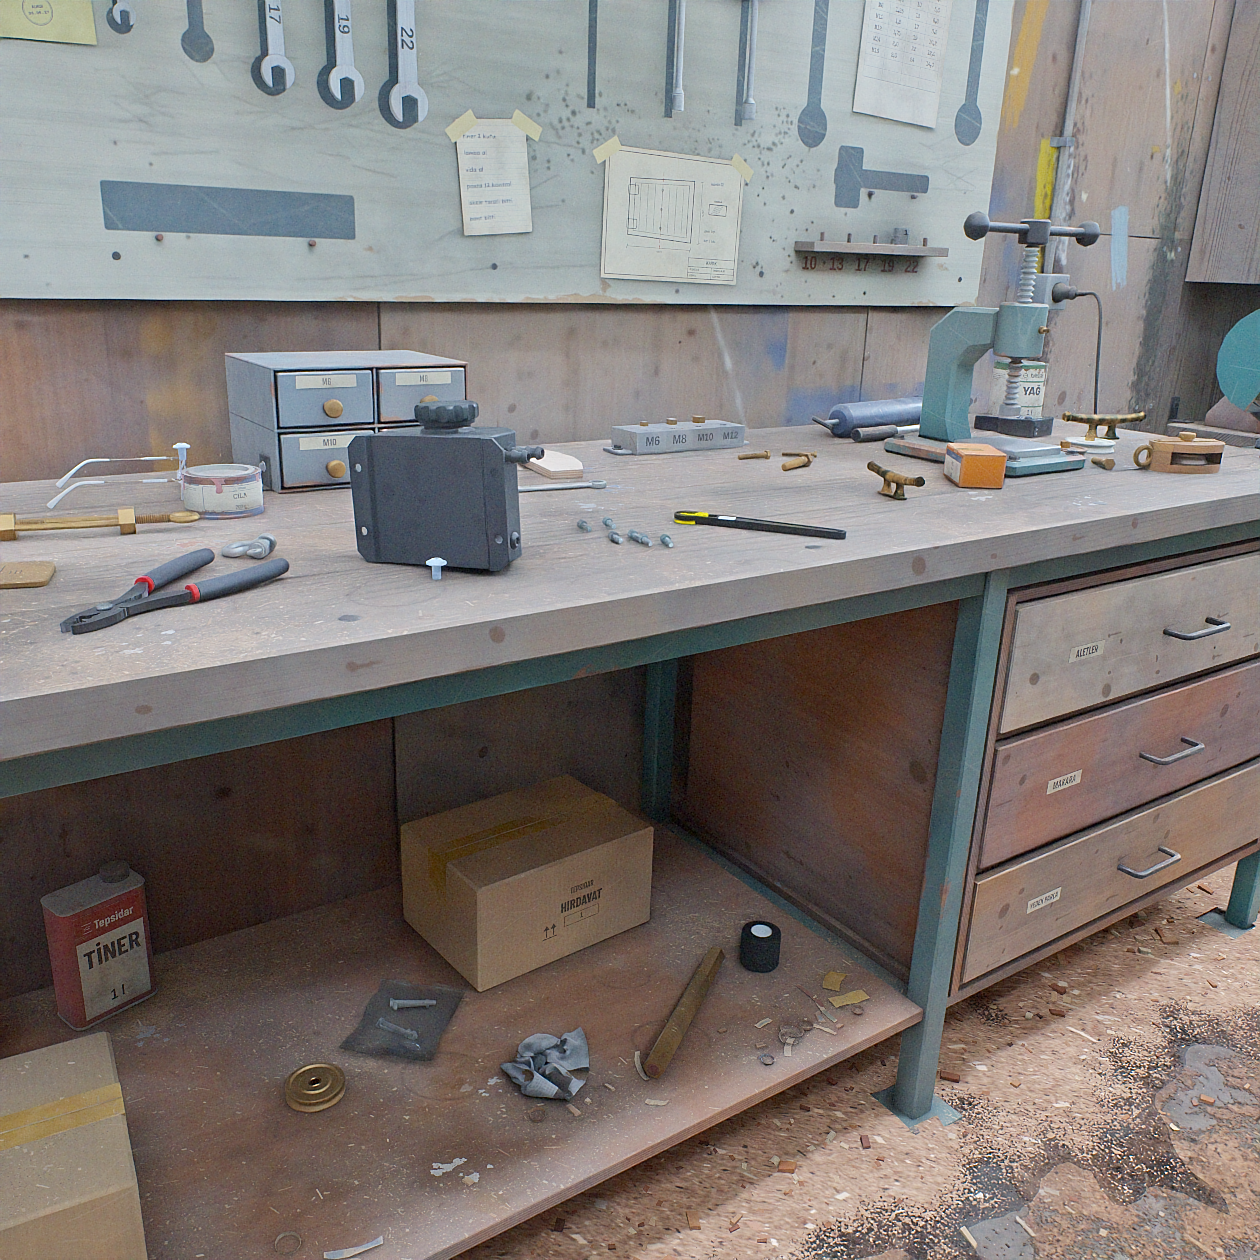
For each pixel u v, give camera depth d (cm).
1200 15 239.7
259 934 161.4
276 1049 138.4
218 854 165.1
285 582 96.9
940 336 170.8
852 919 166.7
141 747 80.2
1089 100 227.3
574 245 167.9
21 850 148.9
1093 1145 153.4
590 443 174.8
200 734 82.4
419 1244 112.0
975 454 148.0
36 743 72.7
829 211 193.9
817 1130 151.8
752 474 154.3
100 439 140.4
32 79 124.2
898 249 198.9
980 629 132.8
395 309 157.3
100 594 92.0
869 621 154.5
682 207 176.5
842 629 159.2
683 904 172.7
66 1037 139.3
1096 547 136.3
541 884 151.7
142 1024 142.0
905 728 152.0
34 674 74.6
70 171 128.7
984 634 133.1
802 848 173.8
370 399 134.0
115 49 127.9
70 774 77.9
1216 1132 156.5
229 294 142.2
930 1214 140.9
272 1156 122.2
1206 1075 167.6
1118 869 168.6
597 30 160.4
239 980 151.2
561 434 178.4
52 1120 108.7
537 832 160.2
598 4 159.4
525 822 162.7
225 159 137.5
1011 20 205.8
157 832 158.9
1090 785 157.3
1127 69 231.2
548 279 167.0
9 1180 101.7
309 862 174.1
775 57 178.8
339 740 171.2
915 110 198.3
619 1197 140.5
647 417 187.0
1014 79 213.4
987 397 235.0
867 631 155.1
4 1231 97.2
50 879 152.2
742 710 181.0
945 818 141.9
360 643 83.9
